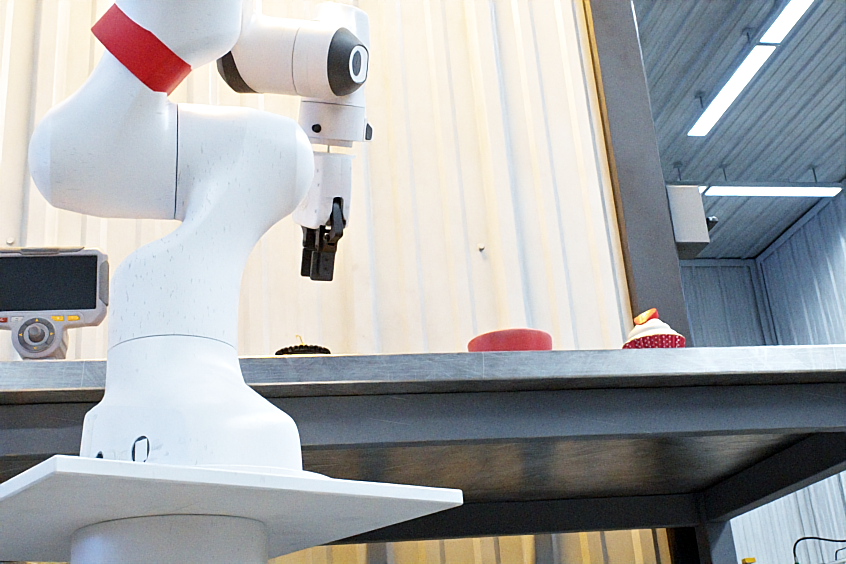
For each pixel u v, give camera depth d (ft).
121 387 2.947
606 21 7.154
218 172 3.226
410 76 6.811
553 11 7.196
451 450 4.457
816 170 29.744
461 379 3.544
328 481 2.670
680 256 6.831
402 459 4.541
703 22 22.843
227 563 2.761
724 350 3.743
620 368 3.651
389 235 6.360
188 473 2.434
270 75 4.488
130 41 3.135
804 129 27.534
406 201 6.440
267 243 6.210
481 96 6.785
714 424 3.777
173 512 2.720
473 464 4.737
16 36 6.453
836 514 30.870
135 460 2.780
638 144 6.821
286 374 3.448
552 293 6.378
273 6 6.841
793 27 21.823
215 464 2.637
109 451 2.830
